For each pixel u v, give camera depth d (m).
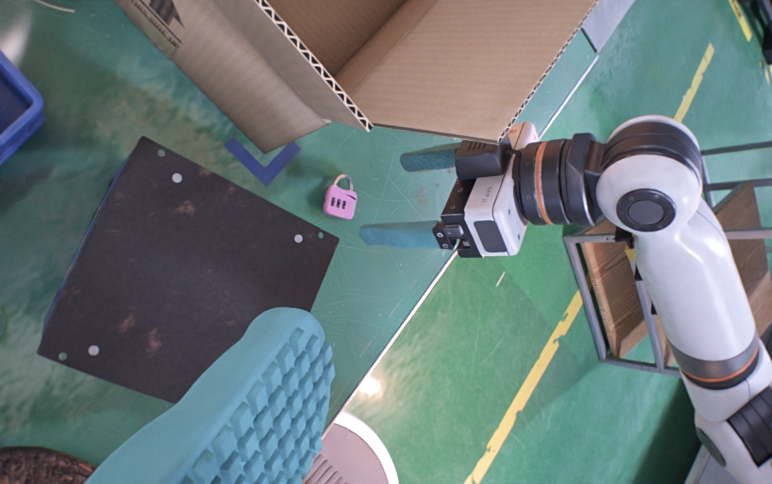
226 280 0.354
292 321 0.067
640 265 0.398
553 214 0.386
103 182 0.416
